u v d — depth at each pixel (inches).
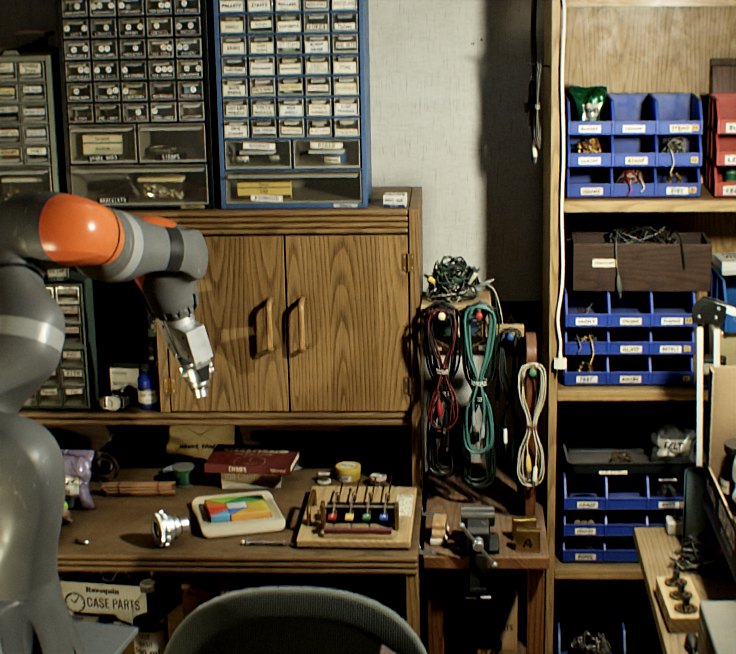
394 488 135.10
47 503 103.11
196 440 145.25
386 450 143.38
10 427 102.78
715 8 133.58
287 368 133.49
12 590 103.89
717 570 115.45
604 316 130.23
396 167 140.39
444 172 140.26
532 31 131.46
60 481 103.98
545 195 134.33
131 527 129.86
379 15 137.01
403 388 133.34
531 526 127.44
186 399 134.72
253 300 132.11
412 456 134.83
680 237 129.83
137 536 128.01
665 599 109.20
